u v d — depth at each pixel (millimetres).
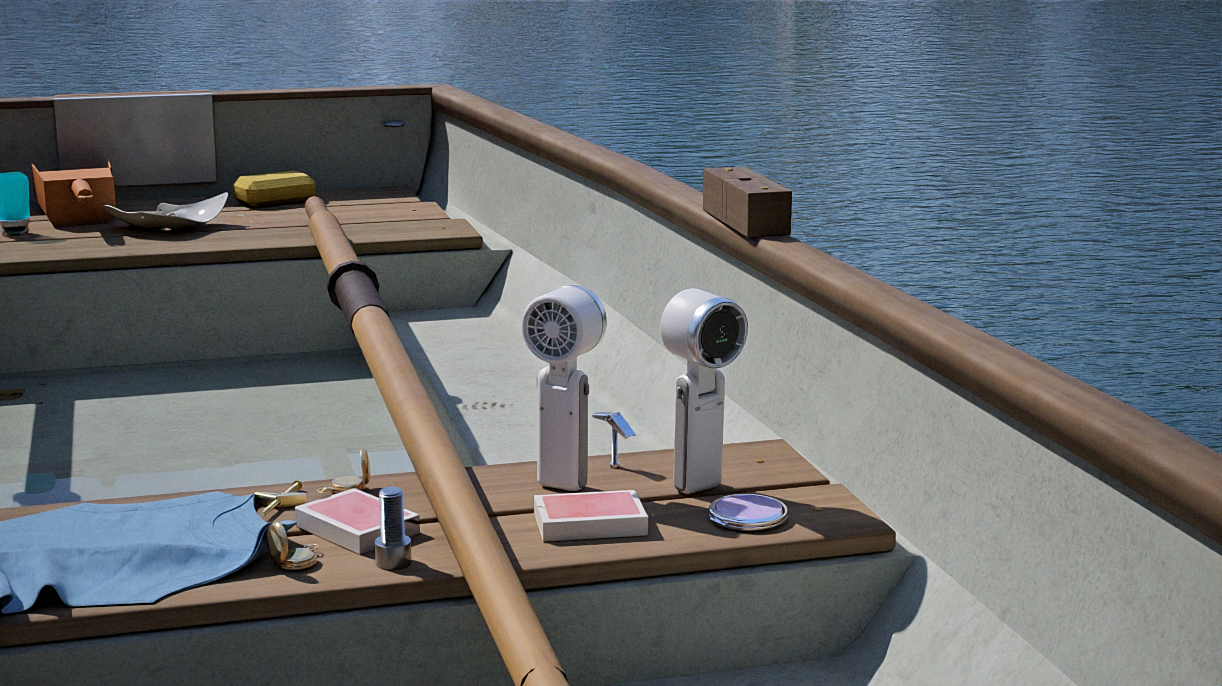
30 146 2910
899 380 1629
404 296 2661
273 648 1385
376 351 1921
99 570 1415
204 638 1367
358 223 2777
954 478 1499
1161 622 1179
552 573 1443
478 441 2080
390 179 3085
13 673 1334
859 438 1687
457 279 2676
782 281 1858
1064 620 1291
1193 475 1136
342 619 1394
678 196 2145
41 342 2537
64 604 1366
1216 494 1108
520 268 2639
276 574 1424
